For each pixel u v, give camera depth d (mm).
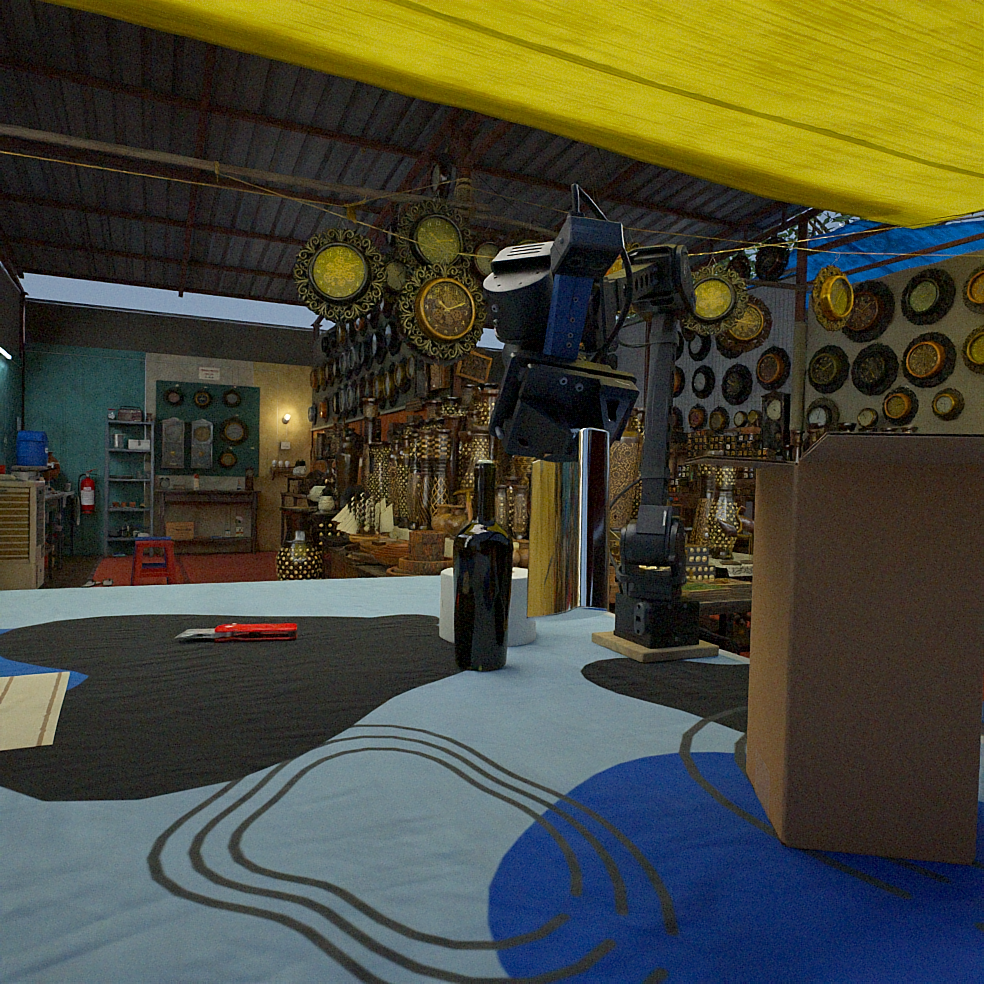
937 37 2887
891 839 497
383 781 602
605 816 549
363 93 5012
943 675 489
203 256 7803
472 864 477
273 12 3009
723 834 525
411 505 4034
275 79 4870
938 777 491
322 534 4567
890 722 495
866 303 5729
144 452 8502
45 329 8055
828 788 502
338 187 4486
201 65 4674
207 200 6490
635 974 374
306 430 9296
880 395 5679
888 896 451
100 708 769
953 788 490
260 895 436
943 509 486
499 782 606
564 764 647
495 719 763
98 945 387
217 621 1227
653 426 1069
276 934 400
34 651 999
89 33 4365
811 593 501
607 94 3485
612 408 545
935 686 490
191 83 4853
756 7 2695
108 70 4705
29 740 672
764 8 2700
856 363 5771
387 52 3278
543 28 2907
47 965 371
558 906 432
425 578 1798
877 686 496
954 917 430
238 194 6461
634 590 1075
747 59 3062
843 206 5098
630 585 1078
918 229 5585
